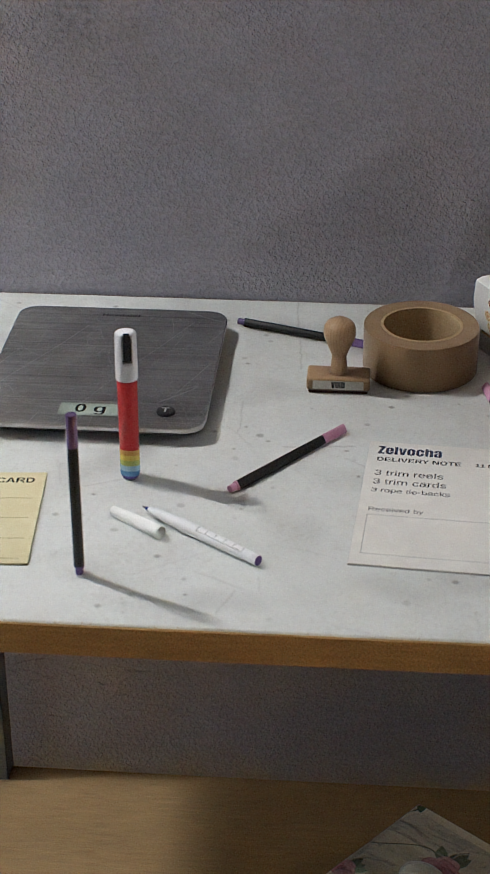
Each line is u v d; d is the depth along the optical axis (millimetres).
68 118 1851
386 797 2184
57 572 1461
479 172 1843
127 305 1918
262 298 1934
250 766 2252
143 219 1900
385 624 1395
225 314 1898
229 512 1543
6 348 1786
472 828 2134
